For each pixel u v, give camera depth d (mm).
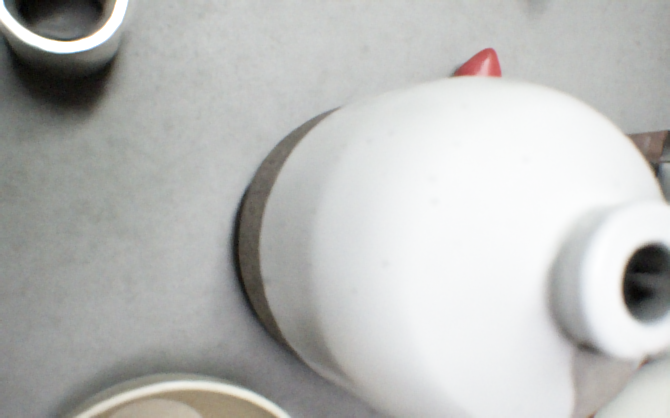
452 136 145
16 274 227
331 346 164
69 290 234
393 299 142
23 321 228
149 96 242
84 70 221
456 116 149
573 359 142
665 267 134
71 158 232
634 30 333
